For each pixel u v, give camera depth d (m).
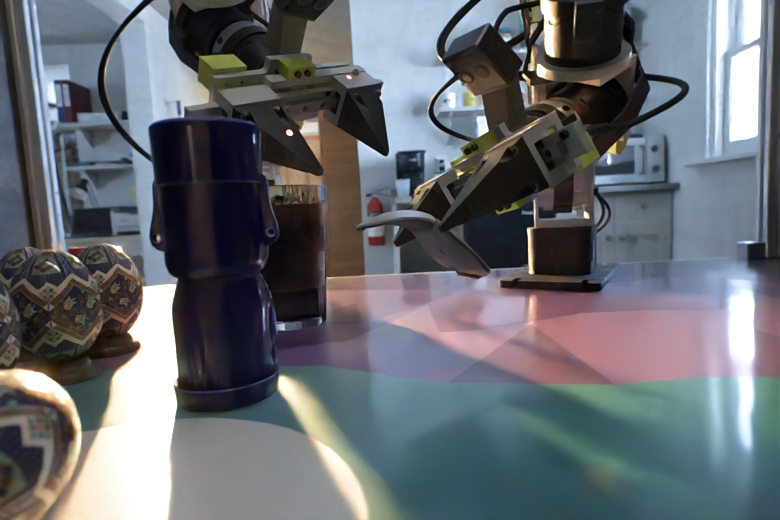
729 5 2.339
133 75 3.046
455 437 0.244
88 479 0.223
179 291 0.292
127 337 0.441
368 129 0.432
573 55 0.377
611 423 0.250
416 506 0.189
